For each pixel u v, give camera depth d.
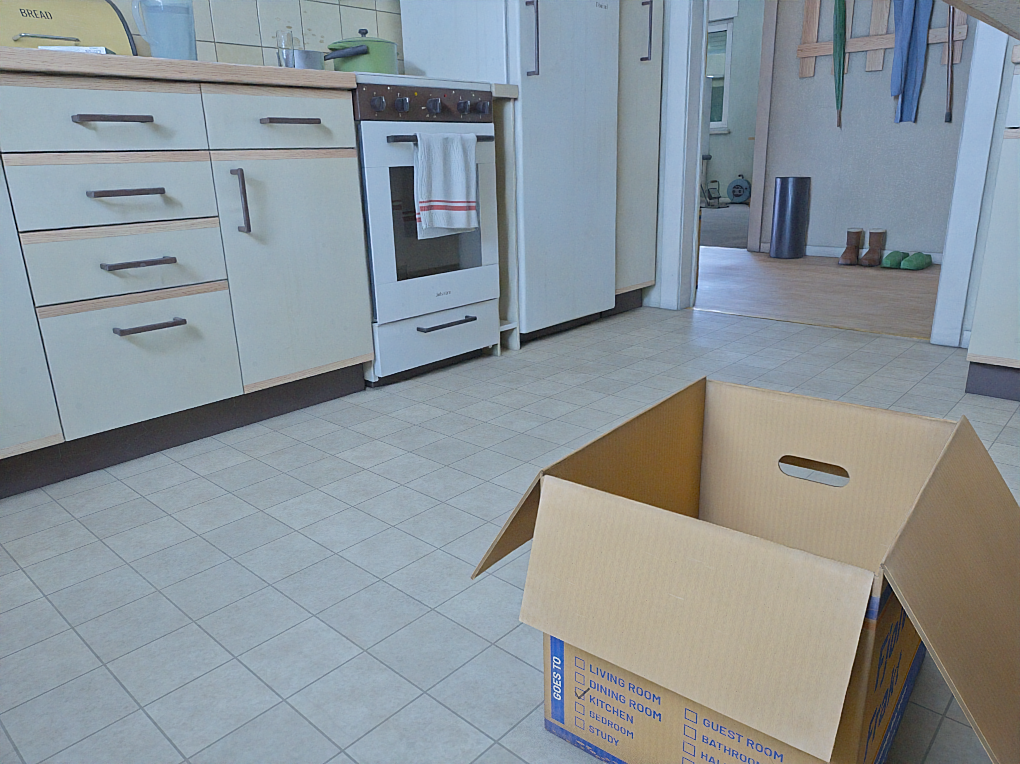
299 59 2.129
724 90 9.113
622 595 0.686
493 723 0.866
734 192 8.880
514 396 2.043
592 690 0.787
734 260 4.442
